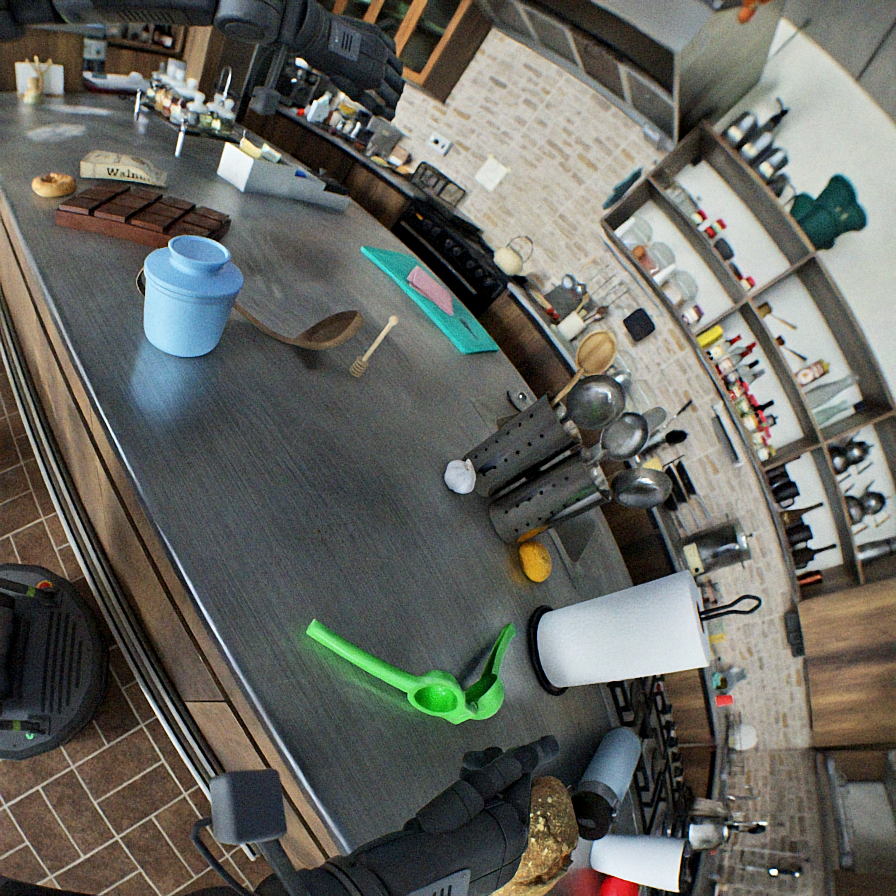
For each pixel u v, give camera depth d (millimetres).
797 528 820
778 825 803
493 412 627
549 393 378
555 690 485
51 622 842
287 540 363
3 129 394
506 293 1457
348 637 362
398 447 468
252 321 415
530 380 1631
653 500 286
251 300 450
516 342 1572
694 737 1454
